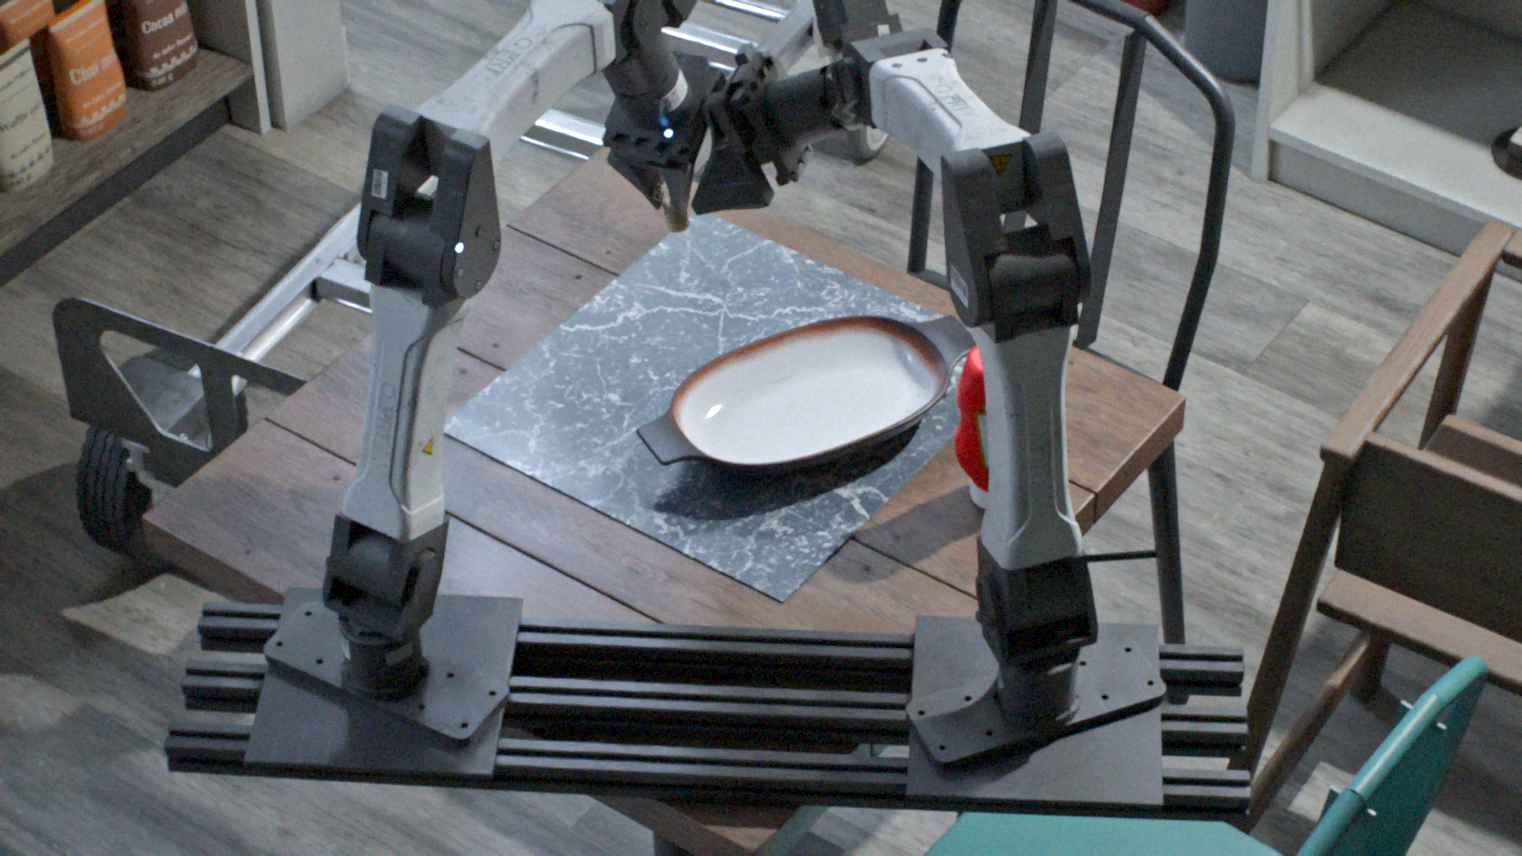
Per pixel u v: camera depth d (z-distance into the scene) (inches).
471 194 89.22
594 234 117.41
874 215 166.90
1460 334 121.75
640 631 99.99
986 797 94.23
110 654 142.56
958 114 90.74
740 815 95.69
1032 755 95.50
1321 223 166.27
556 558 104.26
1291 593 115.10
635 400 110.12
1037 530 92.41
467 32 180.26
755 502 106.13
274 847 133.78
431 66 177.70
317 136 172.73
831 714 97.18
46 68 165.15
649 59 97.35
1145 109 174.11
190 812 135.28
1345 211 167.07
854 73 95.29
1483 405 155.09
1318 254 164.26
